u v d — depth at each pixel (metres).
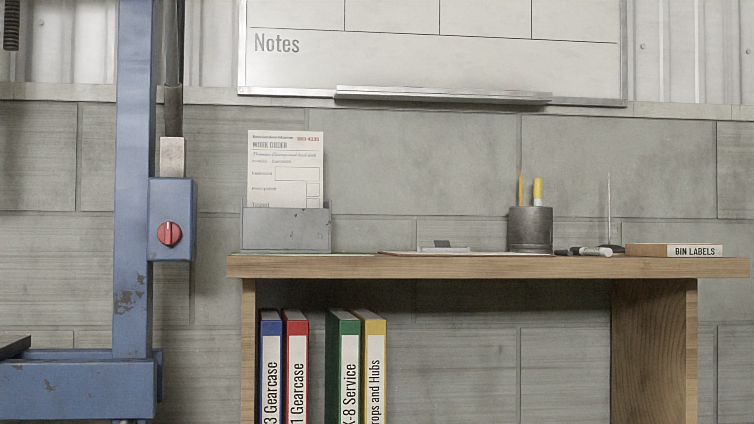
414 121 1.691
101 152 1.603
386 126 1.682
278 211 1.478
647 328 1.563
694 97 1.784
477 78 1.697
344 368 1.375
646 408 1.561
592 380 1.725
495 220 1.711
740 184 1.785
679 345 1.445
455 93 1.625
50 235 1.585
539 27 1.719
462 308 1.692
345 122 1.671
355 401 1.376
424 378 1.676
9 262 1.573
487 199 1.707
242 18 1.631
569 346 1.720
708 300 1.767
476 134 1.708
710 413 1.759
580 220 1.736
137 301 1.293
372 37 1.670
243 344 1.319
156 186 1.268
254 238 1.470
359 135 1.674
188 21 1.640
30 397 1.225
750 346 1.776
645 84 1.769
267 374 1.357
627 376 1.642
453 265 1.248
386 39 1.674
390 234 1.676
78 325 1.590
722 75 1.794
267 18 1.642
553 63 1.721
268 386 1.357
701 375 1.759
